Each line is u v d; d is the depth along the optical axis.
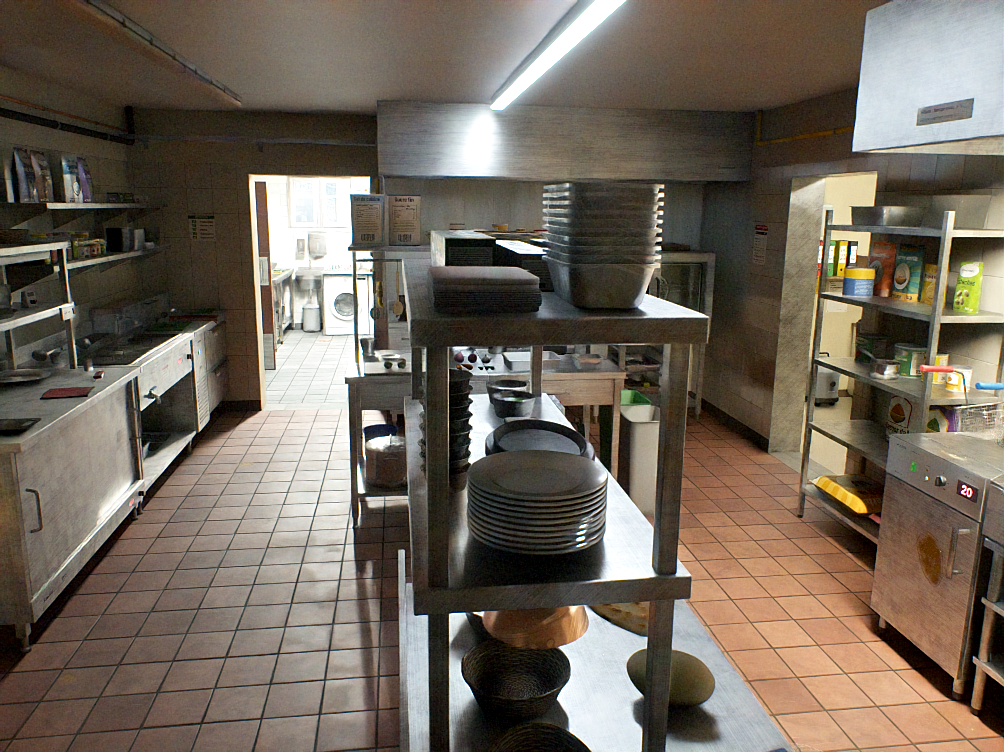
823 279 4.341
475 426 1.564
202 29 3.336
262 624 3.392
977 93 2.344
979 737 2.732
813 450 5.941
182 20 3.176
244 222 6.513
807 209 5.513
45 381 3.978
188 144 6.329
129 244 5.565
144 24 3.259
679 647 1.647
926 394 3.510
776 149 5.670
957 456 2.956
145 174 6.328
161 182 6.358
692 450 5.903
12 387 3.843
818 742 2.691
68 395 3.672
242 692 2.921
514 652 1.552
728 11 2.911
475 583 0.915
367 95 5.285
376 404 4.238
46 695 2.895
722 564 4.020
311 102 5.695
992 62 2.284
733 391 6.455
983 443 3.116
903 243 4.271
